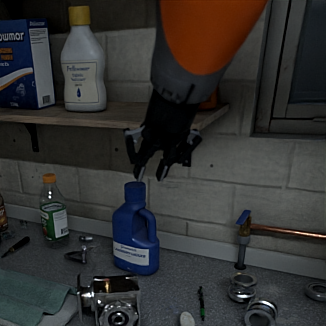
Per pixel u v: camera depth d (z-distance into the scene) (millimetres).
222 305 1015
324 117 985
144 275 1160
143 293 1081
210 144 1097
